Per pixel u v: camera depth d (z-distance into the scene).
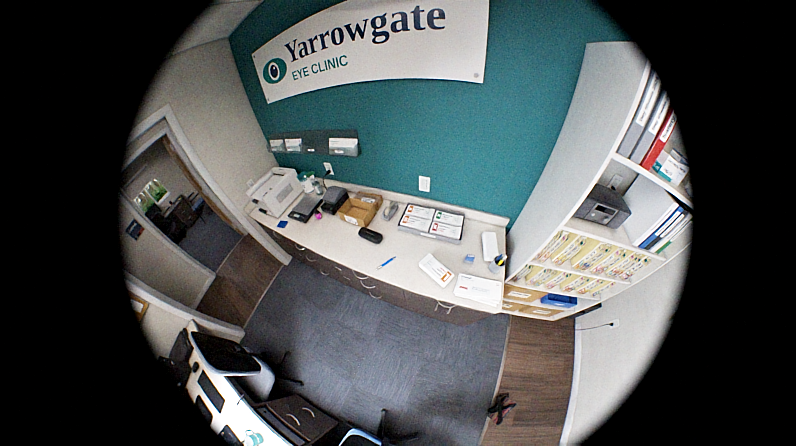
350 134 0.993
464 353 1.230
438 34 0.453
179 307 0.613
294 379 1.038
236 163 1.085
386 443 0.504
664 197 0.228
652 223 0.288
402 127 0.853
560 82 0.409
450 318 1.194
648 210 0.316
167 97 0.341
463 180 0.962
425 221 1.076
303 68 0.694
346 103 0.836
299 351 1.240
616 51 0.136
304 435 0.457
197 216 2.649
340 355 1.255
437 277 0.834
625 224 0.455
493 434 0.656
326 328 1.427
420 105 0.732
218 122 0.808
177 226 2.347
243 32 0.508
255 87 0.872
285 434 0.391
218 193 0.972
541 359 1.036
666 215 0.222
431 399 0.975
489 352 1.200
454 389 1.017
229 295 1.553
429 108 0.729
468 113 0.681
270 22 0.477
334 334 1.391
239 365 0.568
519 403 0.807
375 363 1.217
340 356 1.248
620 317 0.639
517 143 0.684
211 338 0.586
